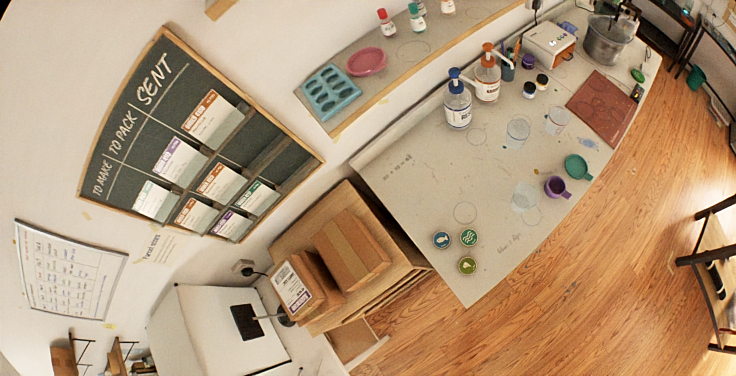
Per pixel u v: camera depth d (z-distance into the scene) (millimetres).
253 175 624
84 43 143
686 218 807
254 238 895
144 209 459
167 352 624
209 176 550
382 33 501
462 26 426
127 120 306
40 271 222
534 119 726
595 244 1175
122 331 699
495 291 1363
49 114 147
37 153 150
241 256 928
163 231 571
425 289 1530
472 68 803
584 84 670
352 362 966
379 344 1301
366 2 451
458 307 1417
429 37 446
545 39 682
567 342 1062
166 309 679
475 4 438
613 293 1019
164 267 669
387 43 482
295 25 415
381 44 488
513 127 748
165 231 577
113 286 515
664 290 797
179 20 262
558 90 714
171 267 695
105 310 537
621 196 1160
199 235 661
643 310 854
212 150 501
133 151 357
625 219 1110
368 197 1120
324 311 692
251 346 800
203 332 656
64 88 155
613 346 890
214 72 372
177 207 543
